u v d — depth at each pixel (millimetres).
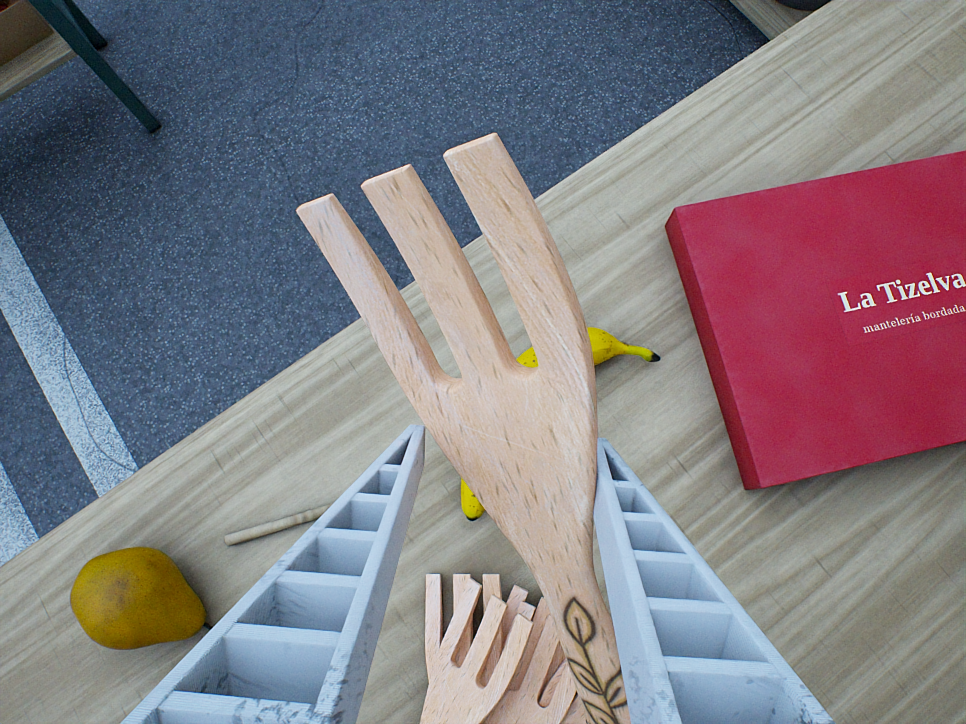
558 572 166
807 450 426
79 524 456
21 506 1308
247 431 471
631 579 113
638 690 99
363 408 474
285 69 1569
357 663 98
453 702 391
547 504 158
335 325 1394
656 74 1539
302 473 462
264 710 83
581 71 1546
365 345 486
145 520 456
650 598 109
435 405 161
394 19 1599
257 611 103
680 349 479
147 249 1452
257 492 460
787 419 432
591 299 491
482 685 401
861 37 548
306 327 1395
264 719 82
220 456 467
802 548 441
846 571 436
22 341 1402
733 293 456
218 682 95
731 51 1552
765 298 455
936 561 436
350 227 141
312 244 1445
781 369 441
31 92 1573
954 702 413
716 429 463
